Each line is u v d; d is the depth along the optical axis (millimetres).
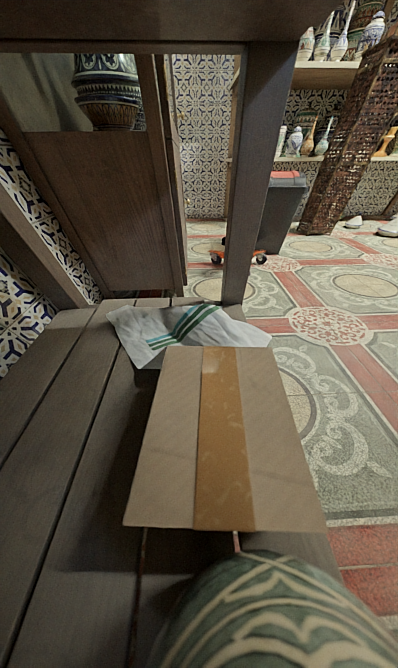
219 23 196
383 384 590
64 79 680
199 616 114
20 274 480
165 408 231
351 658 89
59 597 196
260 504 166
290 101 1582
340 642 95
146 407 347
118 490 260
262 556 145
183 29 205
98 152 496
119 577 206
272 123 282
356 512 376
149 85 409
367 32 1099
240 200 363
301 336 752
